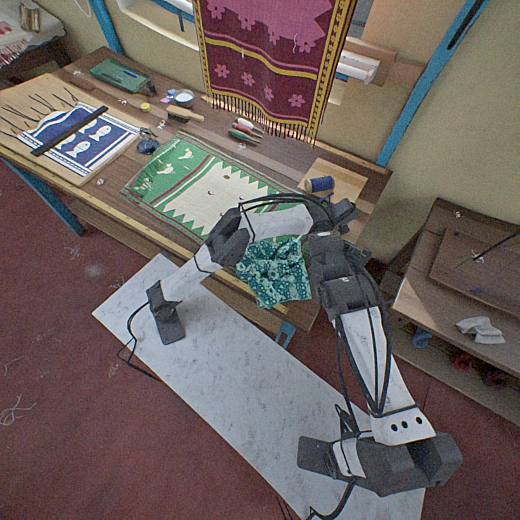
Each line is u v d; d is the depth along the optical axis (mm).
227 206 1203
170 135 1398
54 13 1852
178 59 1555
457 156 1191
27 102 1430
